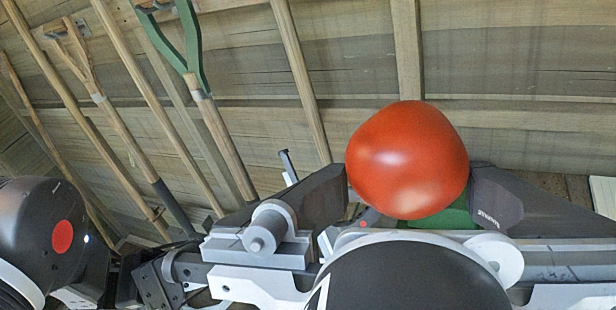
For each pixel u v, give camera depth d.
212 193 0.988
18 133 1.446
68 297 0.341
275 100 0.770
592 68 0.471
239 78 0.778
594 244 0.093
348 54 0.629
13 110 1.407
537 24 0.469
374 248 0.081
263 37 0.680
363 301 0.064
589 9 0.425
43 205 0.256
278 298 0.099
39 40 0.905
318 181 0.168
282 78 0.729
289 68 0.704
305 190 0.158
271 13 0.636
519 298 0.094
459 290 0.065
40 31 0.873
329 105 0.693
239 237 0.125
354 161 0.168
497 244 0.081
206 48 0.759
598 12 0.422
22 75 1.226
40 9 0.906
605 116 0.474
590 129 0.497
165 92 0.922
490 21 0.495
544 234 0.102
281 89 0.750
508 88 0.550
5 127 1.391
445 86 0.595
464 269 0.073
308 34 0.636
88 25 0.774
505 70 0.533
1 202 0.237
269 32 0.666
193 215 1.198
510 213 0.135
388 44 0.586
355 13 0.574
